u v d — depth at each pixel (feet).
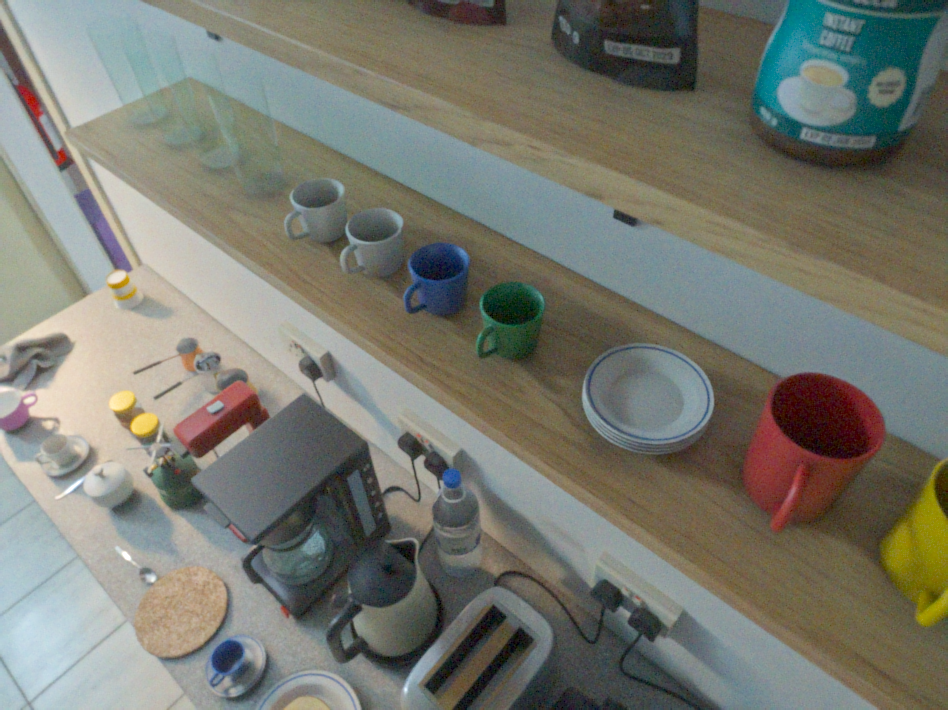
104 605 7.377
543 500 3.744
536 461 1.911
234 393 4.135
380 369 4.219
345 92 2.747
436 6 1.547
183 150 3.079
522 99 1.290
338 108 2.848
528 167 1.242
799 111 1.054
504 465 3.818
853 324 1.806
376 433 4.993
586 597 4.142
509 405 2.029
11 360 5.605
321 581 4.295
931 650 1.515
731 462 1.868
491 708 3.314
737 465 1.861
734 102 1.257
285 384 5.582
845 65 0.982
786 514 1.521
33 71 5.374
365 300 2.360
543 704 3.885
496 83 1.337
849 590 1.615
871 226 0.998
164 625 4.232
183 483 4.682
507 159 1.267
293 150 3.043
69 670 6.920
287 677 3.974
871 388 1.885
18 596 7.474
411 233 2.605
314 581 4.296
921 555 1.488
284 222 2.450
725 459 1.876
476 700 3.552
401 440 4.248
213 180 2.903
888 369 1.813
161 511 4.819
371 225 2.454
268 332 5.326
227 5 1.665
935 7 0.904
